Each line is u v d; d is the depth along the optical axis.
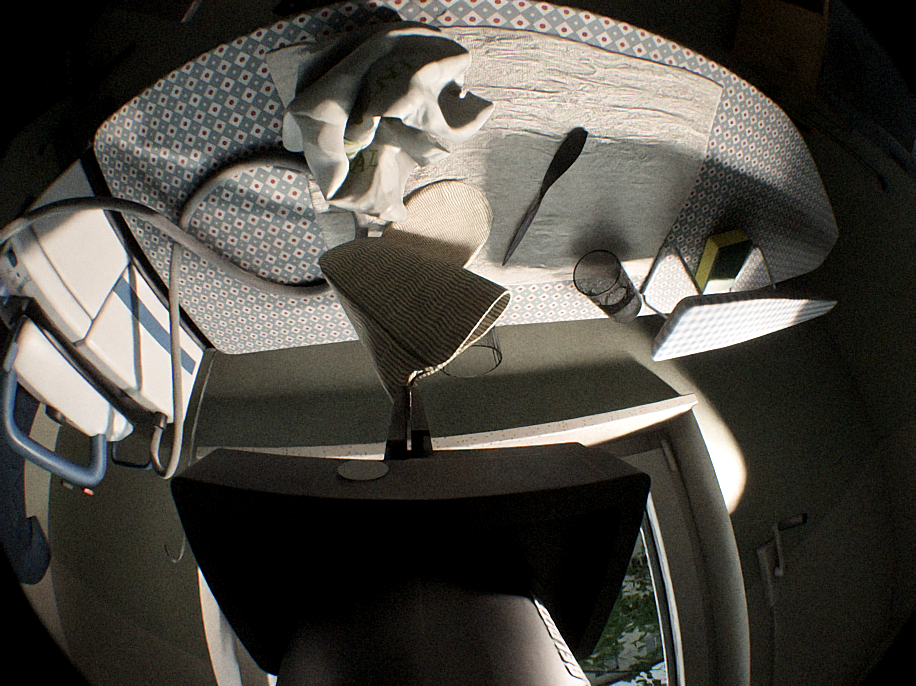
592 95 0.196
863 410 0.541
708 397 0.581
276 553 0.056
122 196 0.153
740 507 0.434
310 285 0.329
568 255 0.352
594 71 0.176
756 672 0.194
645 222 0.319
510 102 0.201
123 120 0.094
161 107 0.112
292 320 0.369
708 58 0.145
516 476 0.059
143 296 0.247
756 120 0.188
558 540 0.070
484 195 0.274
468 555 0.051
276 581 0.056
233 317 0.340
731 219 0.315
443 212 0.282
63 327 0.121
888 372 0.435
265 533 0.056
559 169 0.256
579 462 0.066
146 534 0.327
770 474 0.466
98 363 0.178
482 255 0.338
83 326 0.145
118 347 0.202
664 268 0.388
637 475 0.058
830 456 0.467
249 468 0.050
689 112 0.199
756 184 0.263
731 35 0.480
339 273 0.168
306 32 0.120
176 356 0.244
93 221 0.138
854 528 0.319
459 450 0.083
